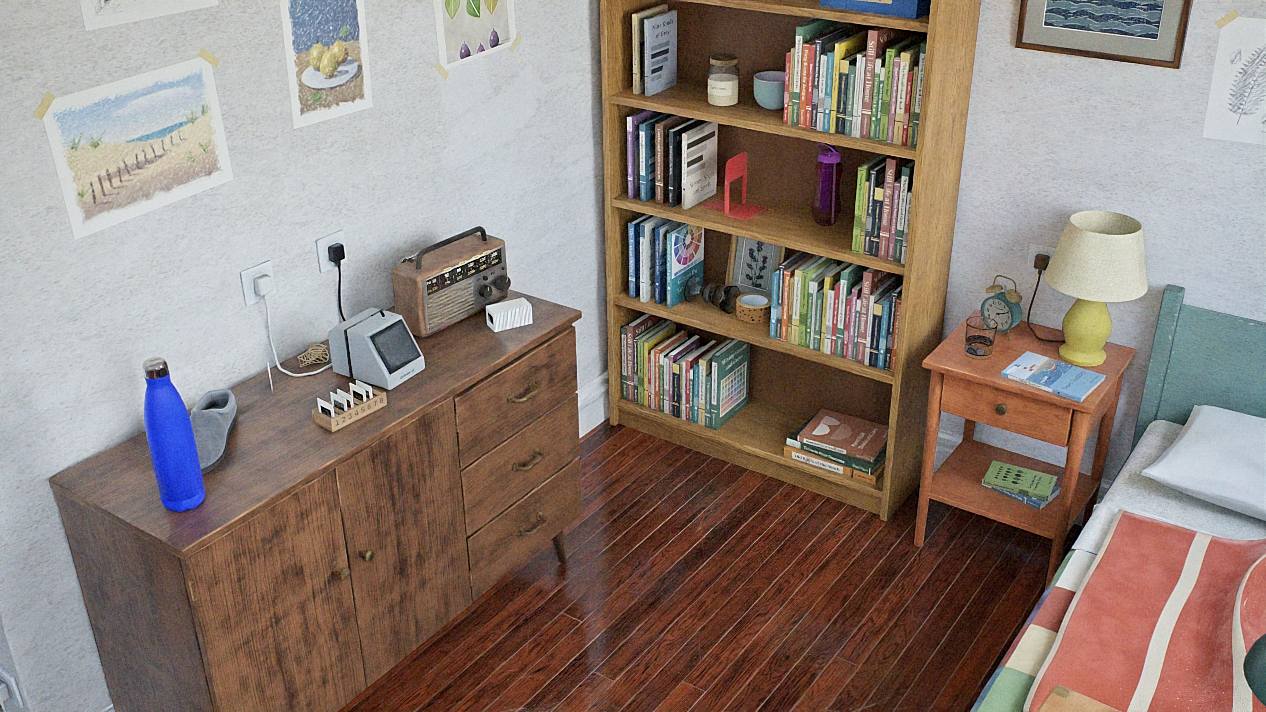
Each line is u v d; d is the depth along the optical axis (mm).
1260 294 3045
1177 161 3036
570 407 3163
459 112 3171
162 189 2493
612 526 3584
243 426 2591
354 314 3043
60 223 2329
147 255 2506
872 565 3408
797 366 3914
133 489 2383
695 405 3895
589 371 4007
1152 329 3237
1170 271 3151
